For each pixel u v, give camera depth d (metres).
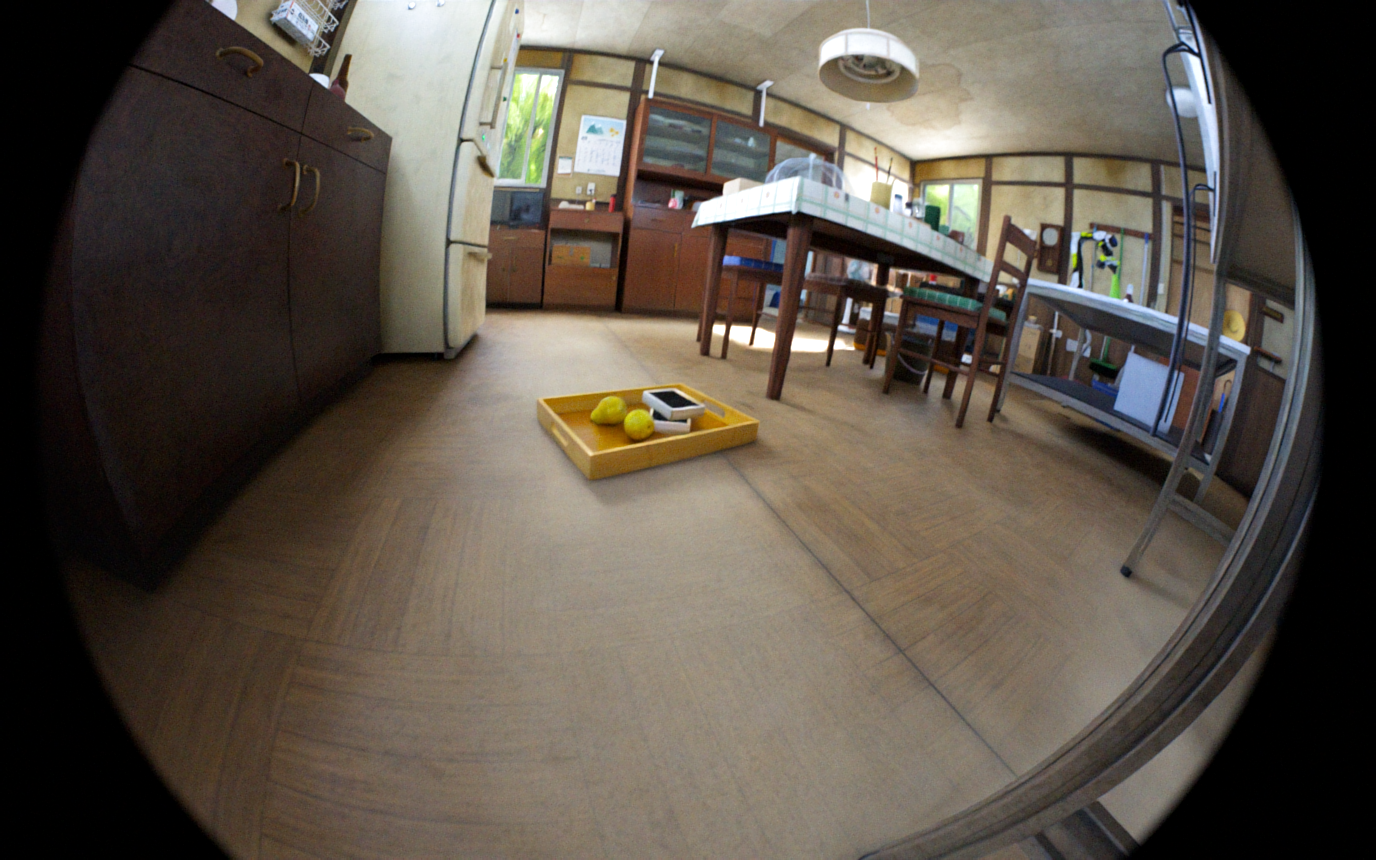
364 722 0.199
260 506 0.401
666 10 1.885
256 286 0.424
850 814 0.183
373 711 0.215
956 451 1.031
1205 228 1.096
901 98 1.397
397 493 0.558
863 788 0.207
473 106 1.011
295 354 0.594
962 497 0.756
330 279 0.719
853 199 1.083
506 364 1.379
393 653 0.288
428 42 0.831
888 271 2.062
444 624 0.350
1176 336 0.144
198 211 0.222
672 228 2.929
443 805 0.156
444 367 1.263
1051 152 2.135
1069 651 0.294
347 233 0.765
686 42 2.342
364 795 0.129
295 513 0.425
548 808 0.184
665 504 0.667
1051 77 1.195
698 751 0.261
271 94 0.281
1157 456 1.186
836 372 1.901
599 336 2.067
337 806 0.103
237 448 0.389
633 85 2.772
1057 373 2.553
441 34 0.834
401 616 0.339
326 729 0.169
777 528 0.628
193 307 0.260
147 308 0.159
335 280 0.747
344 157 0.638
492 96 1.150
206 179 0.215
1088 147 1.661
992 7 0.916
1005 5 0.838
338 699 0.206
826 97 2.942
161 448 0.198
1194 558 0.344
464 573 0.435
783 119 3.285
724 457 0.868
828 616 0.439
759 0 1.644
